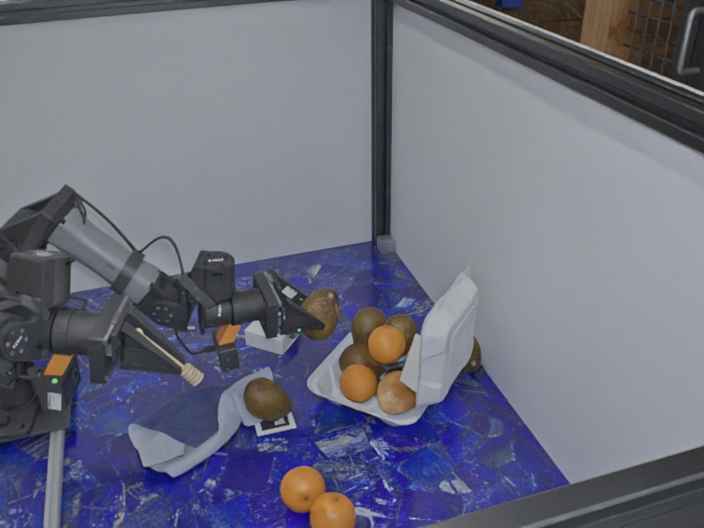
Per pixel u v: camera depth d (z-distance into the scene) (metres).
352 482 1.145
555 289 1.073
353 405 1.237
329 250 1.810
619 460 0.984
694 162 0.750
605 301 0.953
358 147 1.702
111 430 1.261
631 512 0.283
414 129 1.521
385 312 1.563
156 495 1.130
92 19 1.384
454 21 1.164
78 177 1.532
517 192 1.135
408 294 1.623
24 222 1.035
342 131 1.668
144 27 1.420
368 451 1.203
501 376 1.313
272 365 1.411
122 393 1.347
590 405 1.033
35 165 1.491
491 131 1.184
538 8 4.090
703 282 0.768
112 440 1.239
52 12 1.326
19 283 0.842
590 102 0.908
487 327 1.336
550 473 1.150
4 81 1.391
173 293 1.125
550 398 1.146
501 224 1.208
